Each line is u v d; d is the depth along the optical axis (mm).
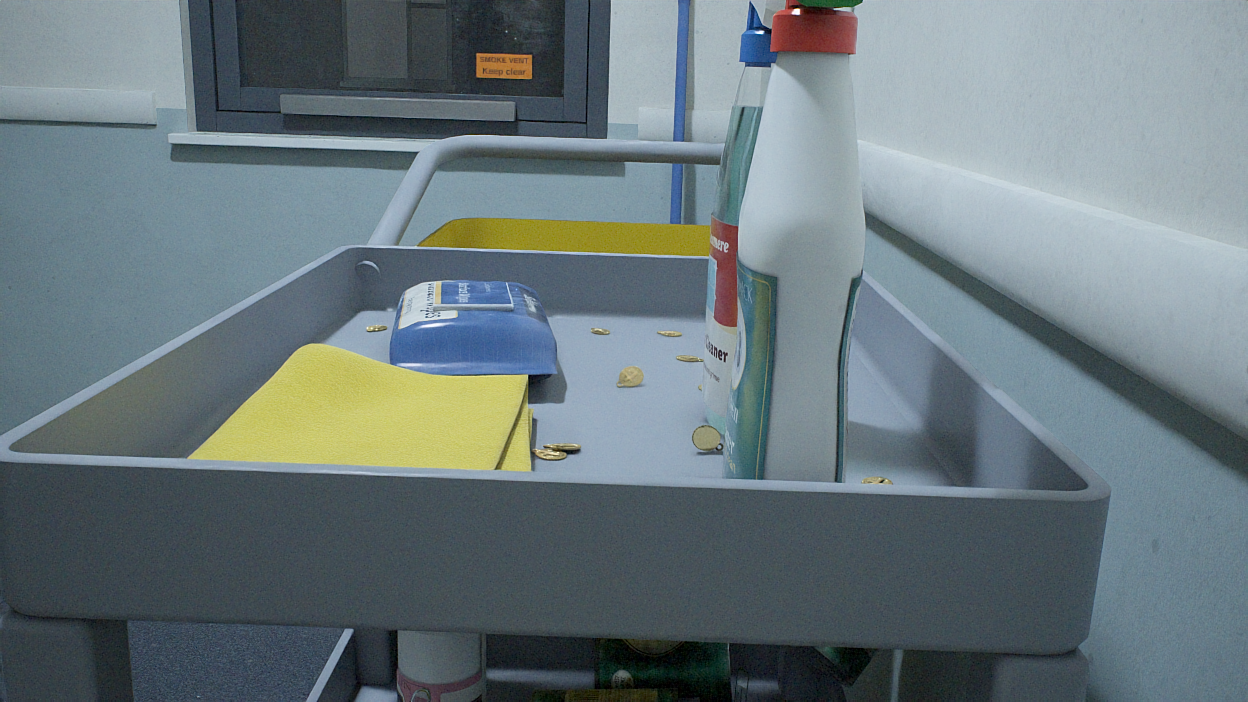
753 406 437
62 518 387
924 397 620
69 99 2252
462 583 391
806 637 394
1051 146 644
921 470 553
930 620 391
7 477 384
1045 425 638
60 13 2225
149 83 2258
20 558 392
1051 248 595
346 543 388
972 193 743
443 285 747
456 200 2308
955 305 825
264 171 2300
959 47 839
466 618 394
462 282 760
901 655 948
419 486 382
